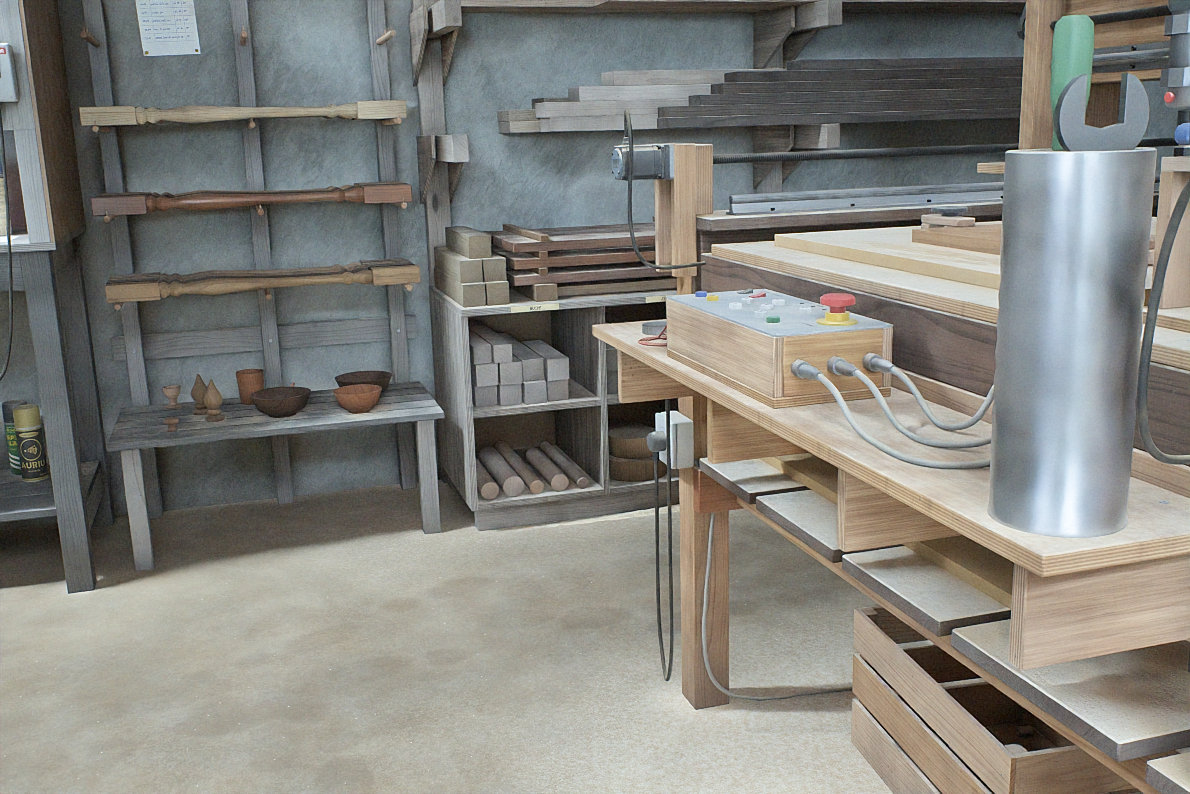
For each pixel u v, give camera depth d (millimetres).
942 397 1305
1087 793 1545
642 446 3311
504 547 3069
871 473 1082
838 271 1514
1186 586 969
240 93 3211
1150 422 1006
